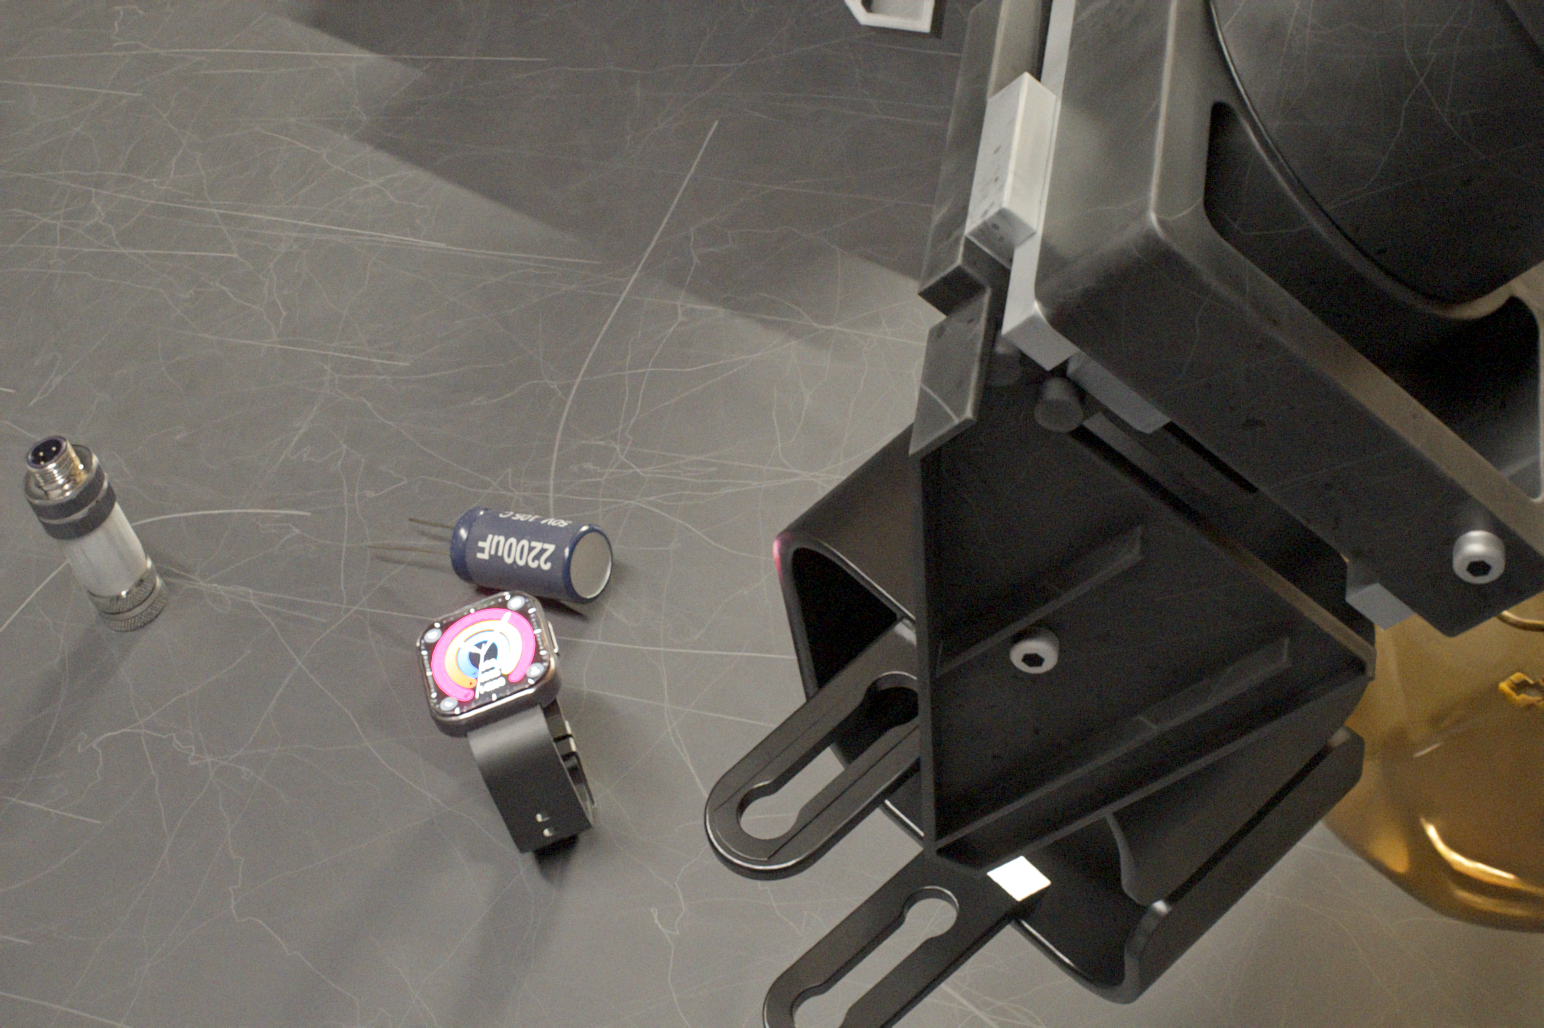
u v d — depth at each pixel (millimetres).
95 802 645
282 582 680
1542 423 318
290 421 724
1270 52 302
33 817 648
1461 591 313
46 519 658
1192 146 294
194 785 640
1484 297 322
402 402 715
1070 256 293
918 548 315
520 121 789
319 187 796
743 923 564
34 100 882
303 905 603
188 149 832
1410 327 315
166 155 833
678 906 573
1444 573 311
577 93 790
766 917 564
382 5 856
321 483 702
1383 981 508
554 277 733
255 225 792
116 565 671
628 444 678
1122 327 293
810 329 688
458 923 587
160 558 701
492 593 655
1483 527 304
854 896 561
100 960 609
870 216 712
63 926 620
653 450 674
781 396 674
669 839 586
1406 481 301
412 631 654
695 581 638
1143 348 295
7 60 906
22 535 724
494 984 572
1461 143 293
